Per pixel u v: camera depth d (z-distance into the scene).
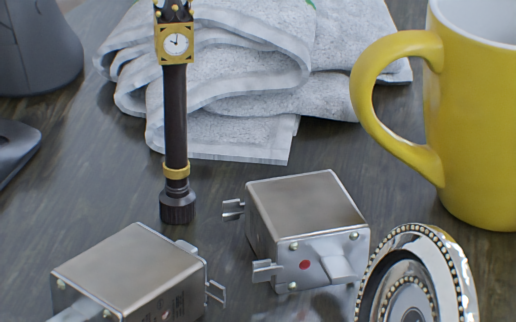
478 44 0.531
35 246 0.576
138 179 0.626
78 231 0.587
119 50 0.700
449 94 0.554
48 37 0.687
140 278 0.510
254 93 0.652
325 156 0.649
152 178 0.627
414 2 0.813
